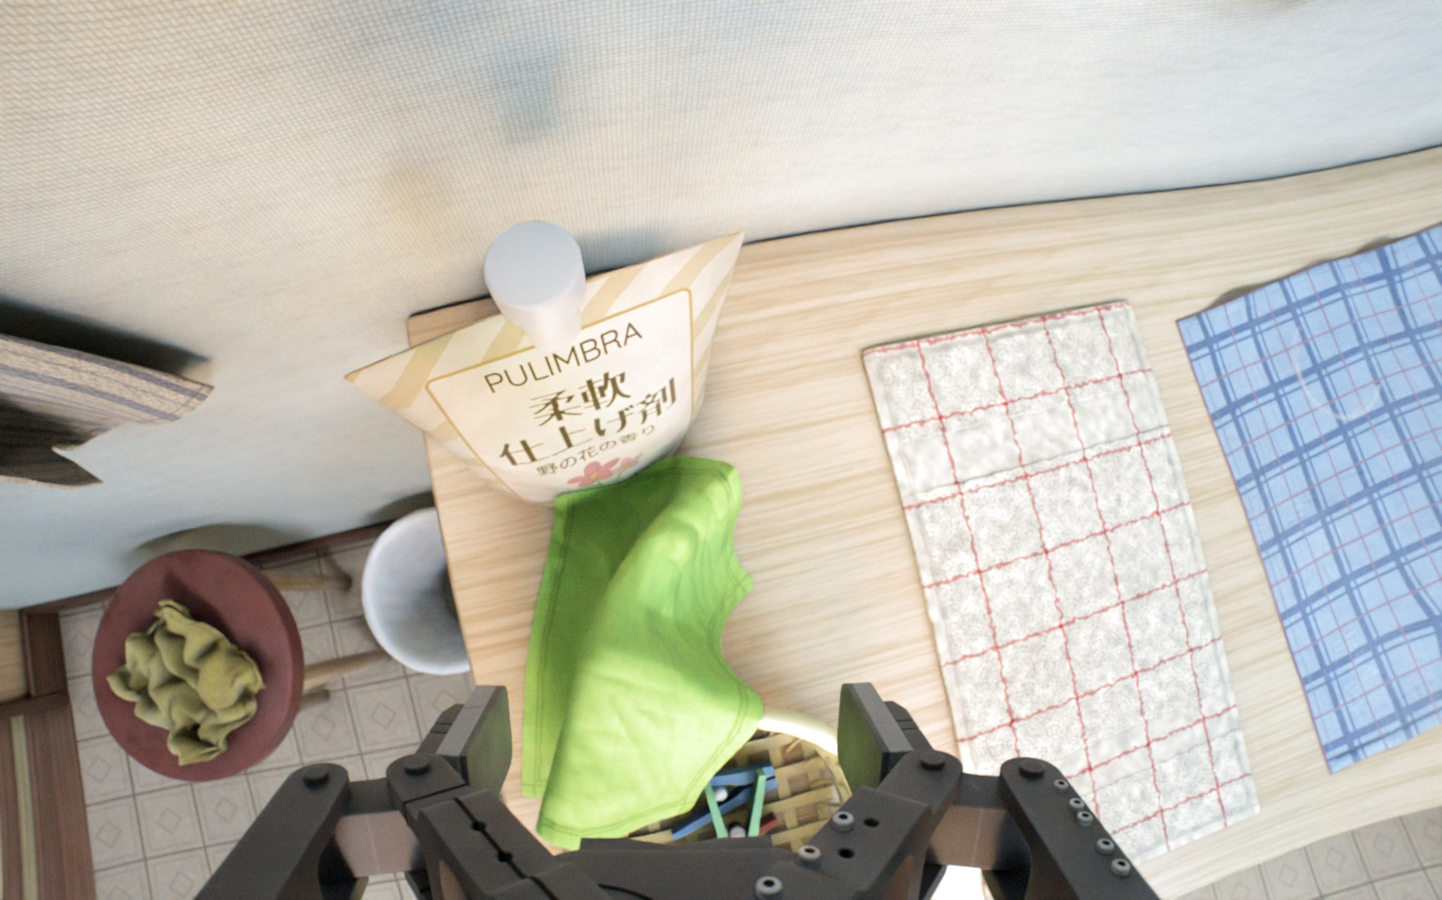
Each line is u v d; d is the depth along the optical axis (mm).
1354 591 430
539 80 241
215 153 221
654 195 350
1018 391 424
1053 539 412
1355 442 447
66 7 159
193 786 1106
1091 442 424
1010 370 425
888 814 103
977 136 351
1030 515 413
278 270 314
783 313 423
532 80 240
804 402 416
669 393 288
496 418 253
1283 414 445
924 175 388
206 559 751
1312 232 471
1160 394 438
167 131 204
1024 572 408
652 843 107
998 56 279
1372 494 442
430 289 386
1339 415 449
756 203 384
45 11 159
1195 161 426
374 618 910
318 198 270
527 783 373
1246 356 448
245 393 448
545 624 386
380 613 925
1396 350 462
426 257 349
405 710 1162
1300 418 446
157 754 713
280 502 801
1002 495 414
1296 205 473
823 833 99
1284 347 453
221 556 754
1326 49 319
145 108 192
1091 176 425
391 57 207
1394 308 465
